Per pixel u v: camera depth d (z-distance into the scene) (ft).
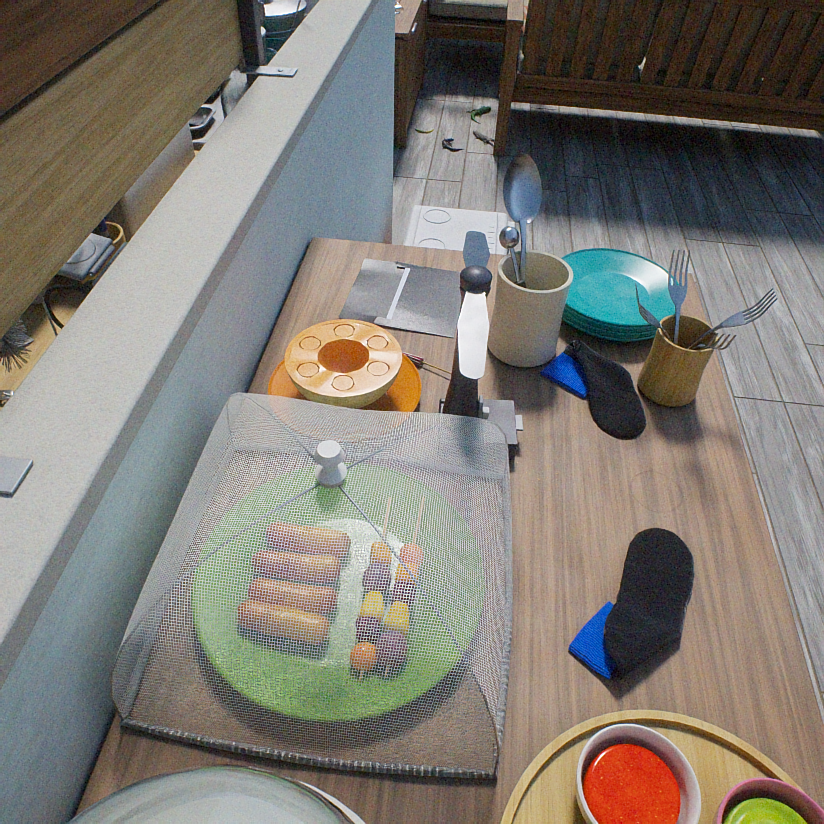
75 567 1.634
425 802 1.751
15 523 1.541
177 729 1.858
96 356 1.951
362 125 4.890
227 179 2.720
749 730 1.901
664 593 2.179
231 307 2.556
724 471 2.580
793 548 5.387
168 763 1.795
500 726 1.869
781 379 6.819
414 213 6.831
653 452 2.638
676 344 2.754
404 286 3.319
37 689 1.516
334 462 1.697
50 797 1.609
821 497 5.761
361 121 4.832
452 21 11.649
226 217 2.512
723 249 8.525
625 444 2.663
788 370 6.920
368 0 4.593
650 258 8.311
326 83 3.601
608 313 3.091
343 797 1.753
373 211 5.885
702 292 7.842
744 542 2.354
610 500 2.467
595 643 2.052
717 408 2.822
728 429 2.738
